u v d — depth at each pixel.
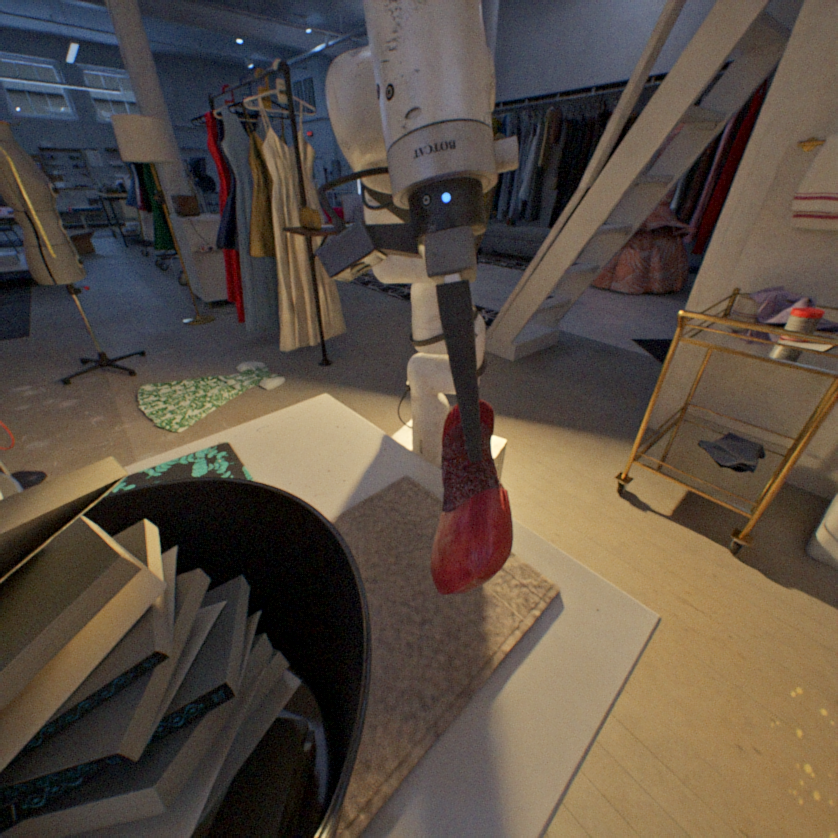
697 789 0.906
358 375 2.767
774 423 1.762
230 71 12.618
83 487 0.227
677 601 1.296
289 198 2.428
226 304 4.303
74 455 1.969
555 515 1.620
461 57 0.233
